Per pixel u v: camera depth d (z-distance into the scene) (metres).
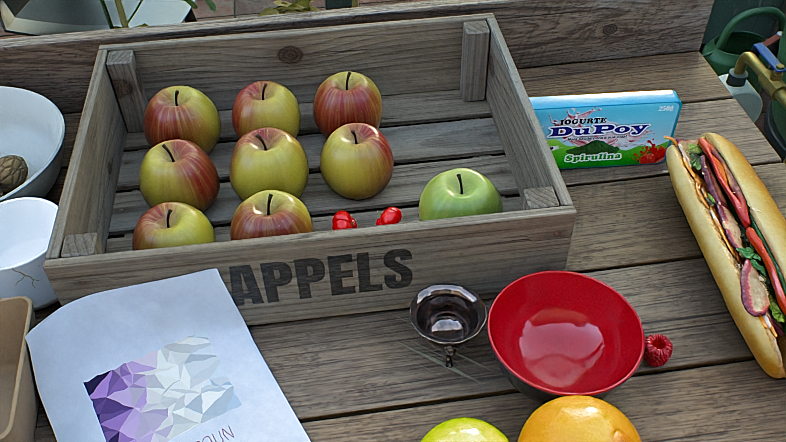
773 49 1.782
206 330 0.634
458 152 0.791
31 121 0.804
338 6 0.914
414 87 0.856
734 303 0.597
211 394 0.605
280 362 0.628
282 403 0.599
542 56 0.905
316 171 0.791
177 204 0.653
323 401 0.601
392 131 0.816
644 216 0.738
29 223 0.689
